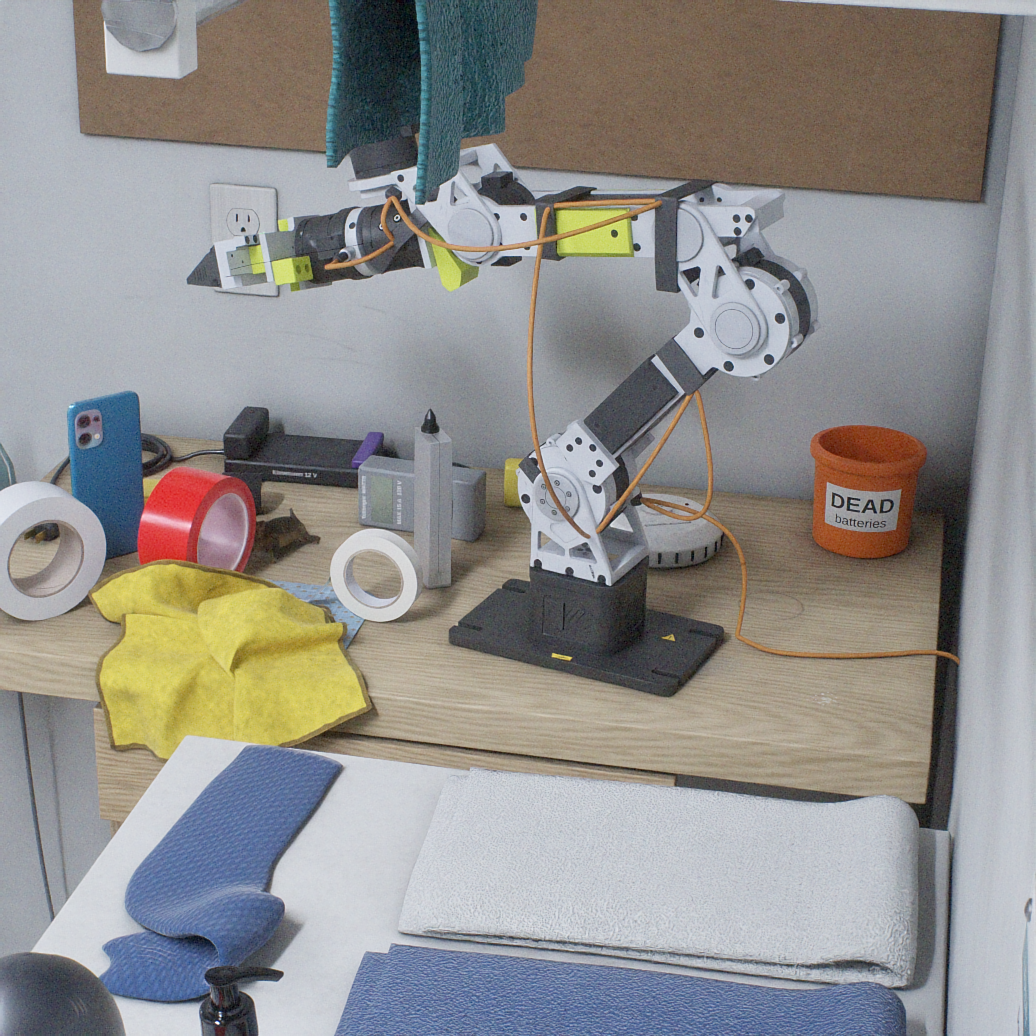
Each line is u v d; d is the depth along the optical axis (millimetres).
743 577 1831
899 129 2008
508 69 1080
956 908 1420
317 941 1441
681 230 1639
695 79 2029
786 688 1793
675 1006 1348
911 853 1514
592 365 2171
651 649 1828
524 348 2179
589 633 1809
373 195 1777
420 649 1841
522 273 2149
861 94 2003
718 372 2147
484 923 1437
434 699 1759
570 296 2148
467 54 992
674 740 1725
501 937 1441
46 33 2152
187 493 1871
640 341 2151
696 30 2011
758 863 1507
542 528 1799
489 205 1724
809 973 1412
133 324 2257
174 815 1584
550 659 1809
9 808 2534
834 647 1865
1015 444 1277
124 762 1839
